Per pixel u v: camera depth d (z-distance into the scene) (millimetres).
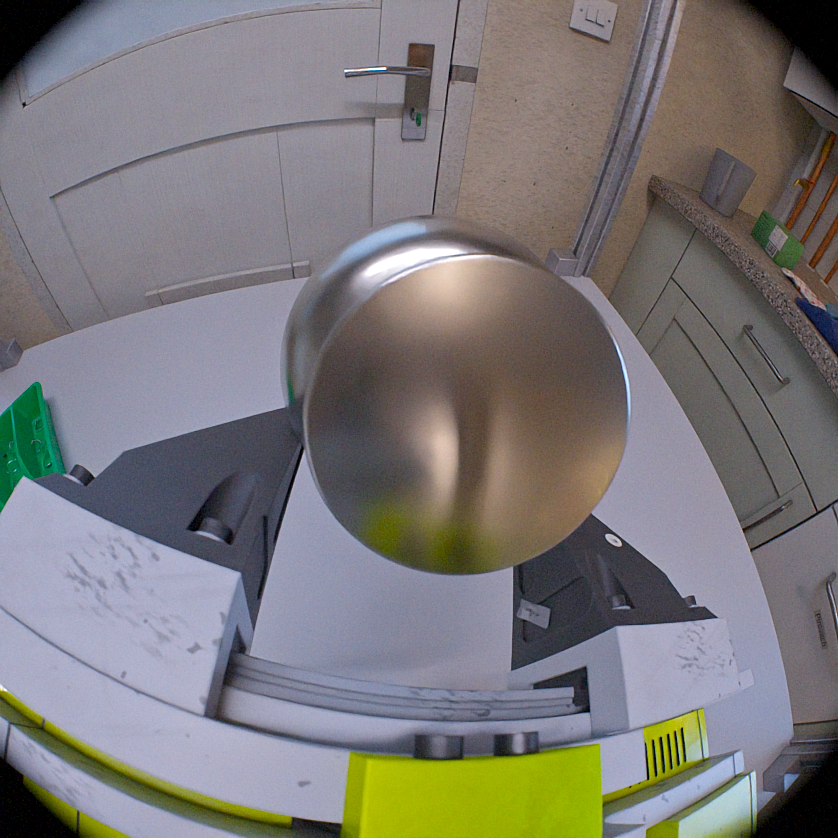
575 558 75
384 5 314
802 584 395
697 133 512
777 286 408
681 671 50
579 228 531
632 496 364
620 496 363
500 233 71
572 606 71
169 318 463
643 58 263
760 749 178
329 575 303
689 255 628
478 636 282
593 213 487
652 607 64
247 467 69
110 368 406
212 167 488
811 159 440
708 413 668
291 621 277
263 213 595
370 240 68
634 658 51
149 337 440
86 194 419
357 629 279
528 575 92
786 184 589
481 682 259
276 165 524
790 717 190
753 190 629
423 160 568
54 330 603
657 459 393
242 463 69
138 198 477
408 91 448
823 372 346
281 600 286
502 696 56
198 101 374
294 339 71
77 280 540
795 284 428
